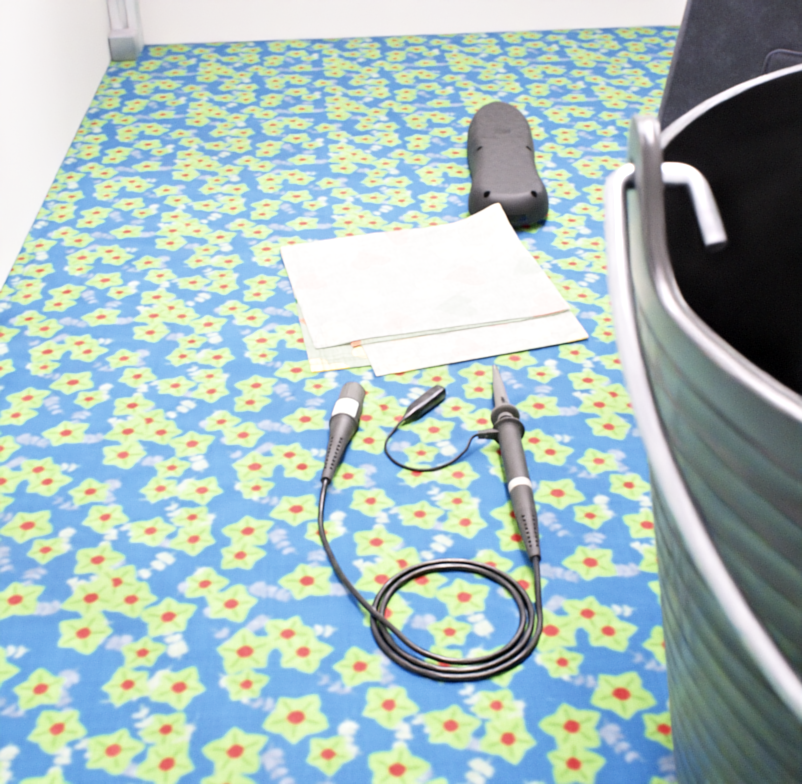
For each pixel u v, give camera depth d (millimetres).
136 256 801
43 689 460
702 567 242
